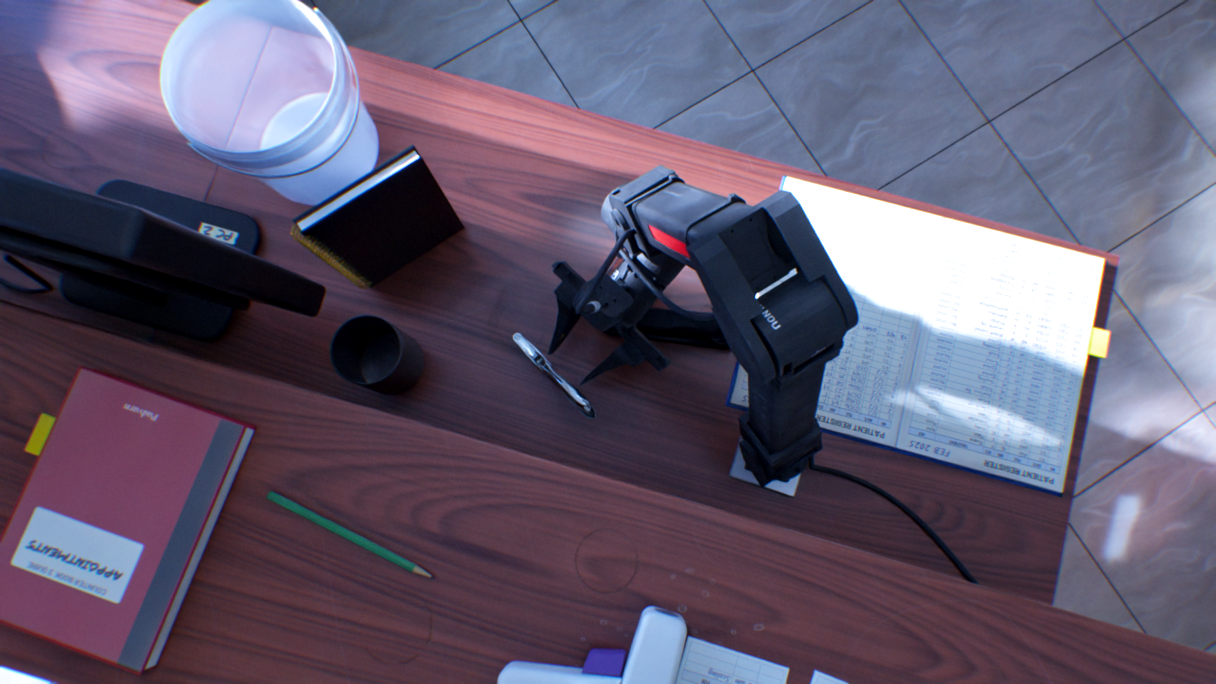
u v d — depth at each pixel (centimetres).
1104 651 64.9
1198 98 180.1
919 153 177.7
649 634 60.9
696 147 98.2
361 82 99.4
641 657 60.6
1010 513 91.3
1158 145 178.3
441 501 66.6
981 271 94.7
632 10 183.0
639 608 65.3
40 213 53.9
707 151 98.2
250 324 94.4
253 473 66.9
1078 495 165.8
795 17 182.9
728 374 93.7
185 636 64.8
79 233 53.8
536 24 182.3
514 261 95.8
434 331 94.4
